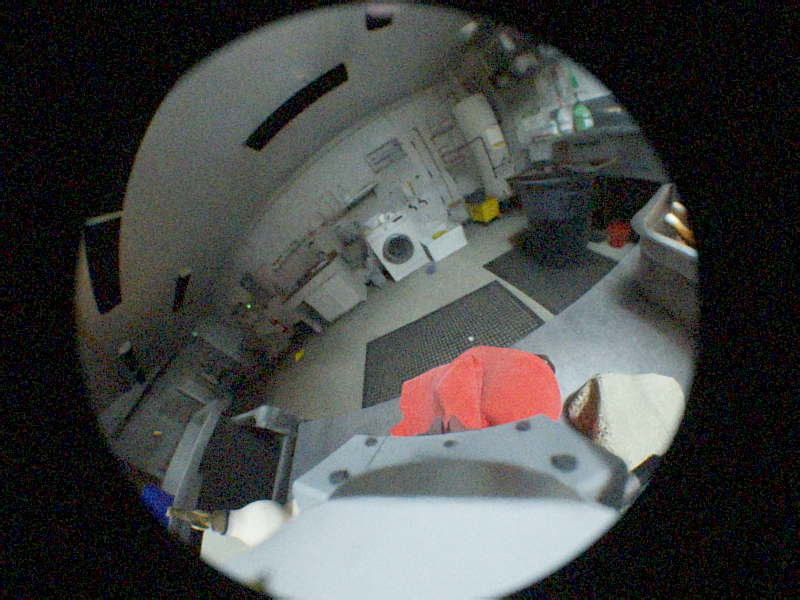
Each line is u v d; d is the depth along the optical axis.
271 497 0.146
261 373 3.141
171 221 0.757
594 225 0.795
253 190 1.411
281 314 3.059
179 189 0.613
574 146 0.420
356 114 1.198
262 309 2.920
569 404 0.085
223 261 2.113
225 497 0.089
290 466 0.211
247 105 0.468
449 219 2.223
